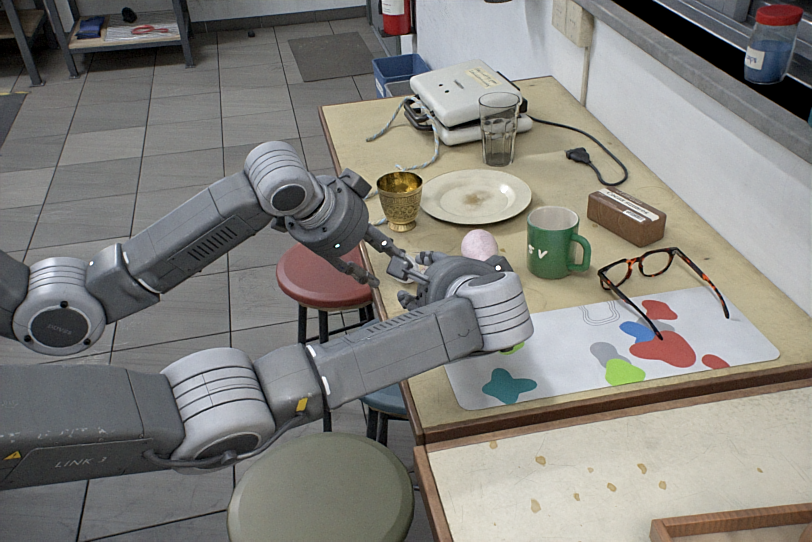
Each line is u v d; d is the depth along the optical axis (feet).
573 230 4.022
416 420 3.366
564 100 6.124
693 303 3.936
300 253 6.239
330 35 15.564
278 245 9.283
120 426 2.129
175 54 15.056
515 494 2.408
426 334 2.650
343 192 3.433
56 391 2.069
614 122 5.556
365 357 2.590
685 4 4.951
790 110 3.767
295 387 2.493
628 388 3.470
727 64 4.288
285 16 16.175
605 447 2.546
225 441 2.363
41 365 2.093
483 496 2.407
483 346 2.779
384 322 2.759
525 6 6.989
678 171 4.799
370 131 5.849
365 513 4.136
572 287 4.103
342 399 2.577
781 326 3.774
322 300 5.741
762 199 4.045
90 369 2.177
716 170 4.402
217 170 10.988
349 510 4.158
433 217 4.767
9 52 15.394
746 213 4.193
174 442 2.295
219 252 3.294
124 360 7.695
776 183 3.920
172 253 3.189
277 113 12.554
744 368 3.548
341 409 6.967
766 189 4.002
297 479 4.346
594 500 2.380
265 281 8.677
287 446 4.551
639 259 4.048
